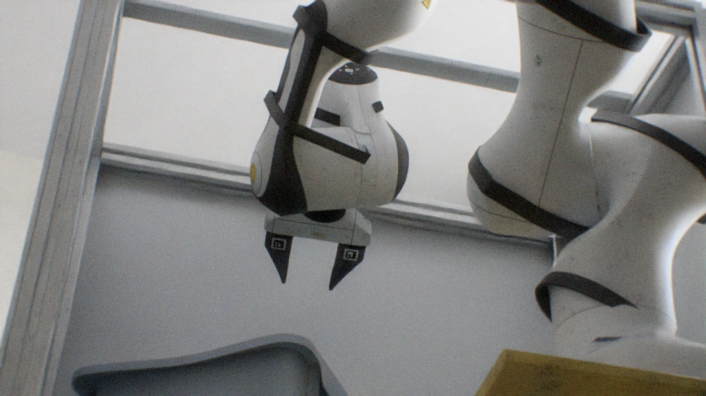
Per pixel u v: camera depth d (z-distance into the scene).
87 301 2.029
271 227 1.631
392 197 1.465
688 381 0.943
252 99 3.289
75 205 1.403
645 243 1.173
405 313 2.163
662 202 1.201
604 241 1.170
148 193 2.188
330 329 2.107
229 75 3.221
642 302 1.129
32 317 1.316
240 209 2.214
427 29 3.074
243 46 3.139
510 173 1.251
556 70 1.204
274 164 1.406
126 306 2.040
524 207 1.252
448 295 2.209
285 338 1.550
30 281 1.331
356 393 2.044
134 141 3.435
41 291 1.337
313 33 1.335
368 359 2.089
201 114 3.341
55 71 3.231
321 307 2.129
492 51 3.126
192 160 2.204
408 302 2.179
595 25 1.178
